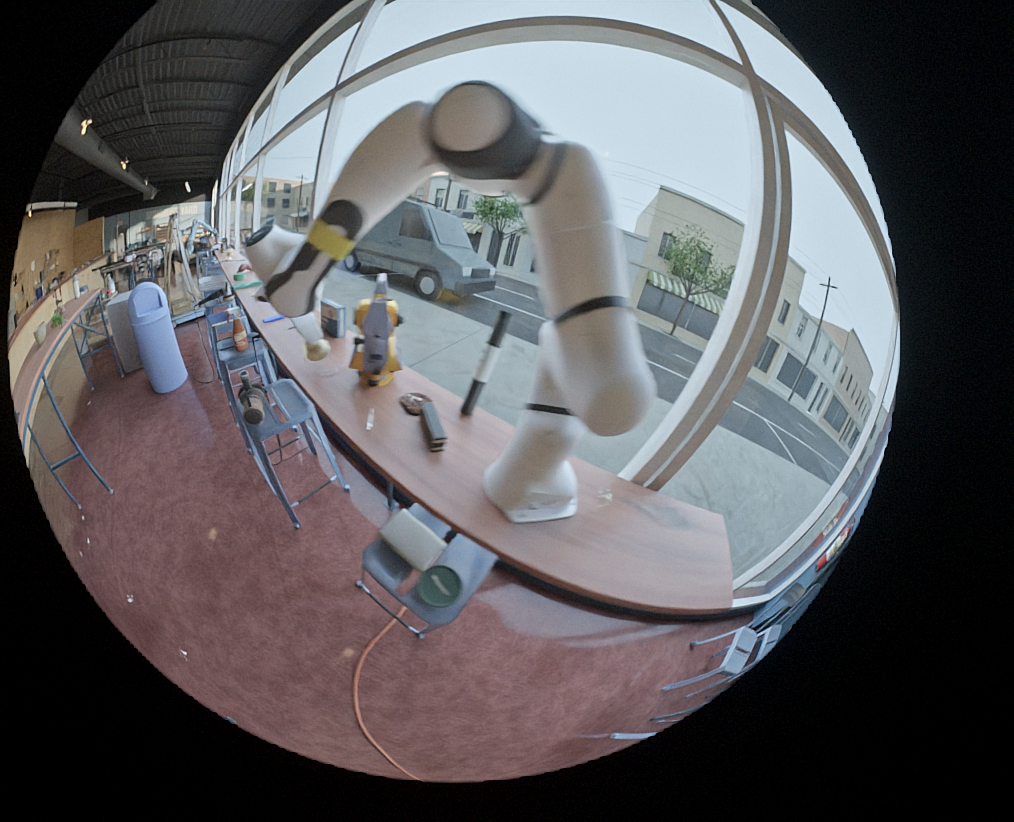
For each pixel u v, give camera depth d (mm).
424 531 518
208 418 1217
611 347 210
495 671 338
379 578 384
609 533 324
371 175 243
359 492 1211
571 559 281
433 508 367
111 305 687
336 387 617
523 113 140
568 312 235
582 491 431
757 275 220
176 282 3441
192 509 603
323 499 1091
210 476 858
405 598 349
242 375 676
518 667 348
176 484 649
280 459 1223
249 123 1819
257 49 844
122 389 796
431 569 390
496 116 138
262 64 1221
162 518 399
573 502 397
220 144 3441
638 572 226
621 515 362
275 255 348
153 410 932
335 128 834
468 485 427
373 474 1325
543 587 781
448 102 139
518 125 144
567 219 200
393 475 415
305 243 268
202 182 6182
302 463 1263
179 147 2434
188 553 364
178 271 4227
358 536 953
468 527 340
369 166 235
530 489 347
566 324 244
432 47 433
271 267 354
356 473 1331
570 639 458
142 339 888
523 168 192
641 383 188
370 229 6039
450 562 464
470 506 382
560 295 242
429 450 495
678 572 188
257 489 965
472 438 554
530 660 379
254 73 1345
